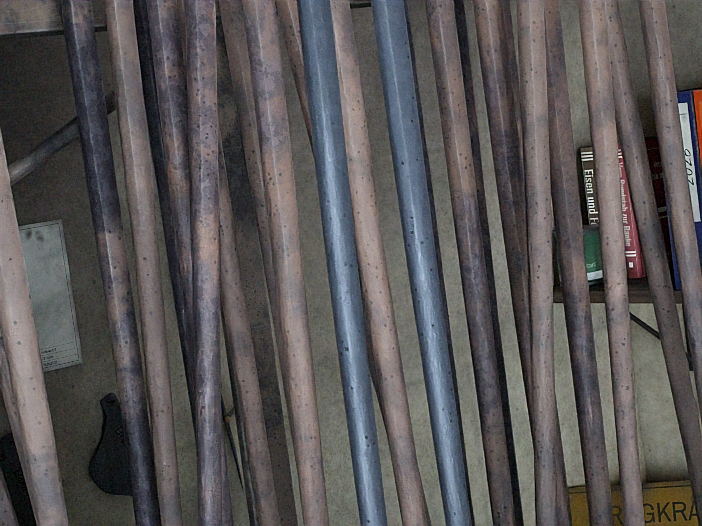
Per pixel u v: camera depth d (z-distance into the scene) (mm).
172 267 886
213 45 777
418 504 798
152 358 836
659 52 885
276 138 753
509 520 962
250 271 1001
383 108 2999
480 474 3135
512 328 3193
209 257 772
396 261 3013
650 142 3161
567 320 951
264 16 751
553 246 3266
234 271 862
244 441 997
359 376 735
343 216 731
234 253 862
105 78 2640
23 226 2539
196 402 774
